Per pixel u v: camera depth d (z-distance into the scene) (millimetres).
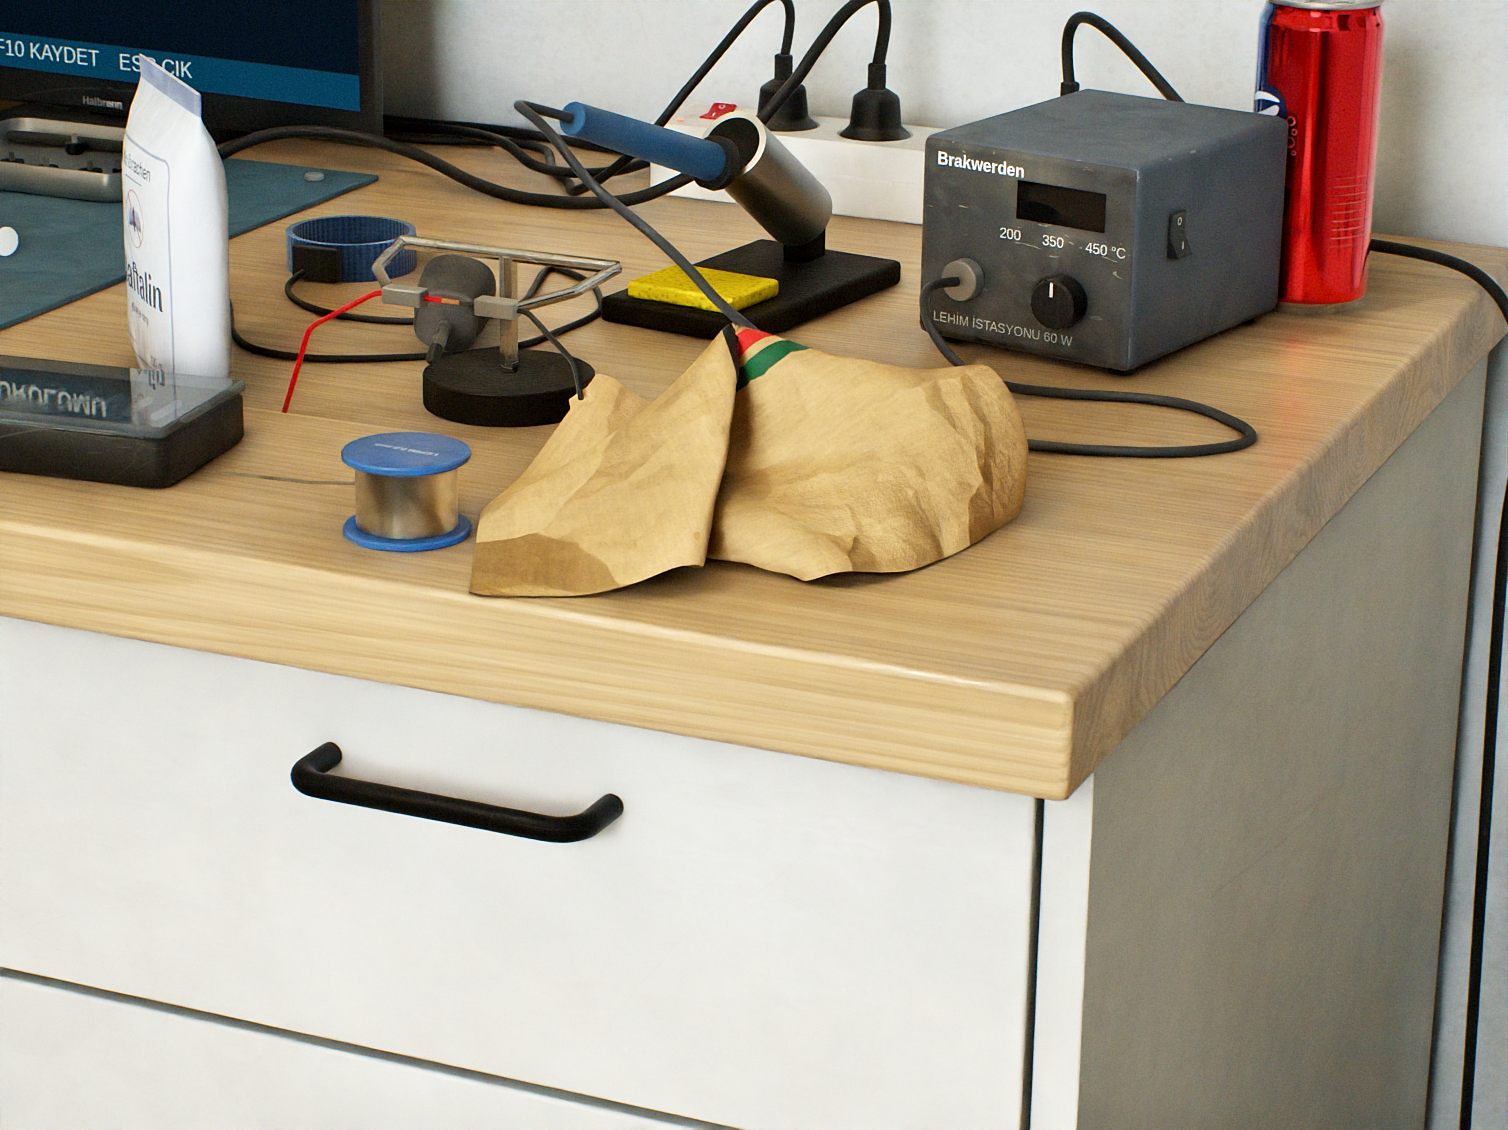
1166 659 1295
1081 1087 1308
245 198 1849
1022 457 1367
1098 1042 1321
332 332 1614
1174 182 1551
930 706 1216
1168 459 1449
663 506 1294
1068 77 1804
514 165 1946
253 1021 1443
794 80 1806
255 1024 1452
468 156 1966
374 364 1565
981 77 1906
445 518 1332
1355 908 1701
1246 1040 1535
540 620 1268
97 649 1420
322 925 1415
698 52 1968
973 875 1291
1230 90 1853
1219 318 1611
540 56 2007
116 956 1461
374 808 1347
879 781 1295
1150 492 1407
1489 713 1770
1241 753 1456
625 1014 1369
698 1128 1373
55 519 1353
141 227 1506
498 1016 1393
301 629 1310
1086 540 1349
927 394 1335
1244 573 1380
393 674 1300
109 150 1928
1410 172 1828
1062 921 1287
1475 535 1869
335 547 1327
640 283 1628
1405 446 1658
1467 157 1814
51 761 1446
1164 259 1558
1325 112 1631
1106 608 1276
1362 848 1696
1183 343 1589
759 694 1241
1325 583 1550
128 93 1987
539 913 1371
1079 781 1215
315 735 1390
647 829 1341
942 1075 1320
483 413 1476
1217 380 1561
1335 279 1658
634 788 1338
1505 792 1903
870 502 1311
